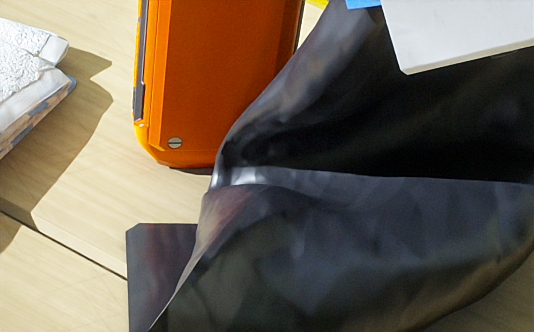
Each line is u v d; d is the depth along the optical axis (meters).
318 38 0.403
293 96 0.427
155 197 0.480
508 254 0.441
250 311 0.384
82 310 0.430
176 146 0.480
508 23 0.244
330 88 0.416
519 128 0.471
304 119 0.440
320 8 0.631
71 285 0.439
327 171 0.480
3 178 0.478
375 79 0.421
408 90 0.469
